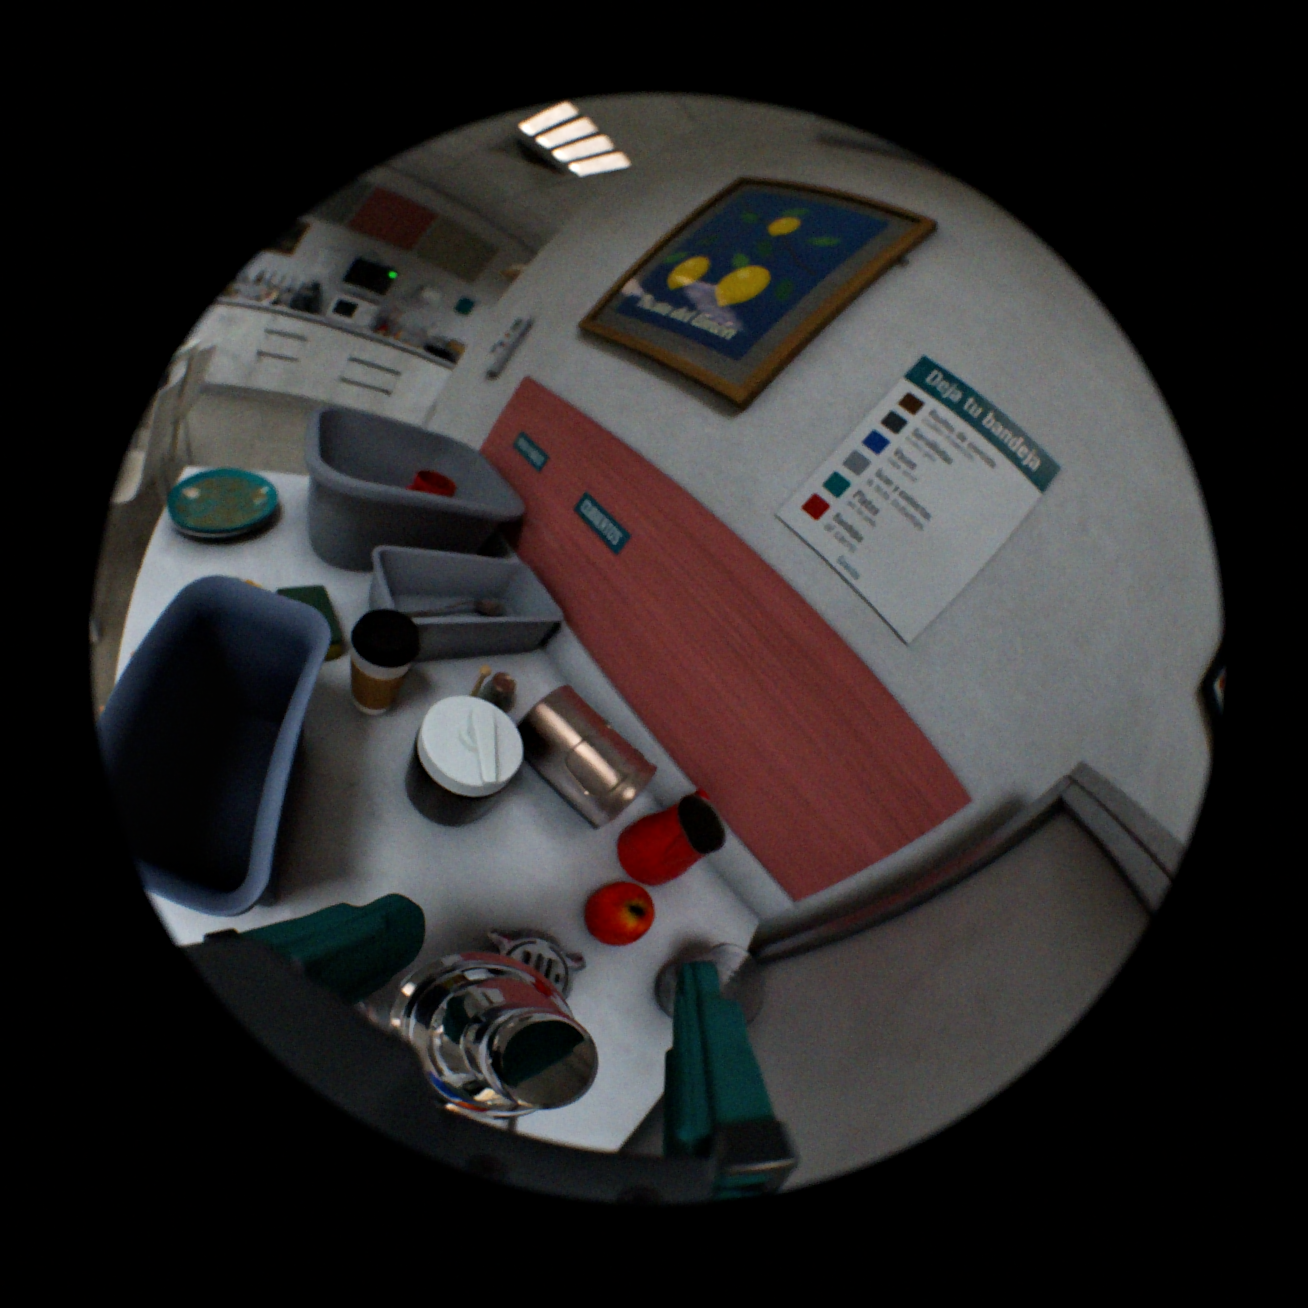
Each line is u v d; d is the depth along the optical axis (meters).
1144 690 0.166
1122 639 0.187
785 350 0.336
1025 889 0.158
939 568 0.305
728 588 0.424
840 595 0.365
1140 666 0.170
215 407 0.998
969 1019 0.098
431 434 0.532
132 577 0.385
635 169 0.395
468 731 0.259
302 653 0.188
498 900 0.258
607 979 0.252
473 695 0.330
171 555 0.164
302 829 0.180
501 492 0.566
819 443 0.355
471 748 0.256
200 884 0.057
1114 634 0.193
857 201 0.215
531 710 0.359
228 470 0.257
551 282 0.547
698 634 0.448
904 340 0.275
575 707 0.379
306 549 0.348
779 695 0.403
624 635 0.504
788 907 0.397
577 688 0.542
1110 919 0.063
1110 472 0.167
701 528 0.434
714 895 0.412
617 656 0.513
